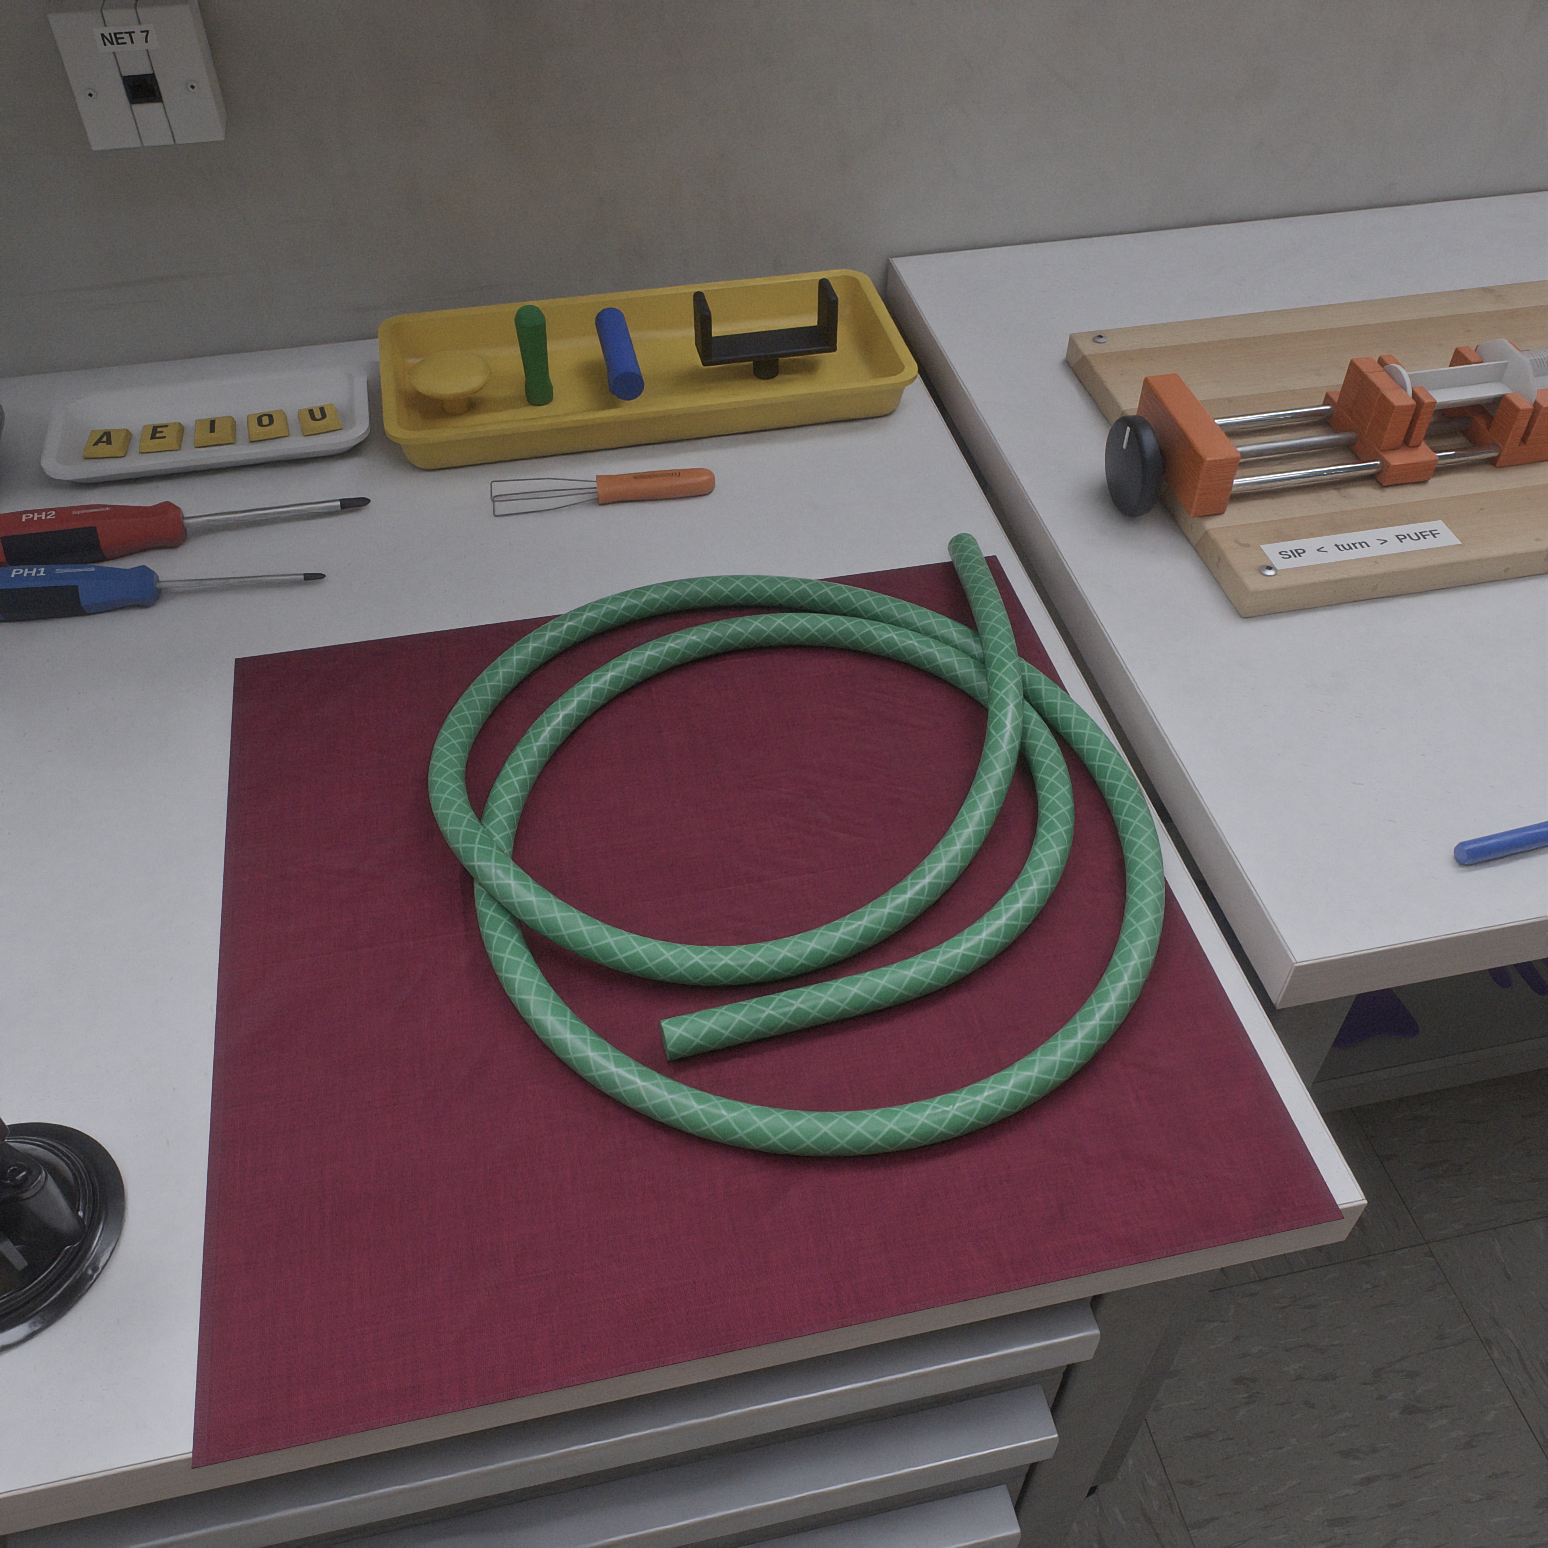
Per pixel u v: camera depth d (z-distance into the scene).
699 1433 0.559
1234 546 0.728
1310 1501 1.150
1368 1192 1.334
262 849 0.636
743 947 0.581
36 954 0.598
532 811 0.652
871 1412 0.657
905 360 0.865
